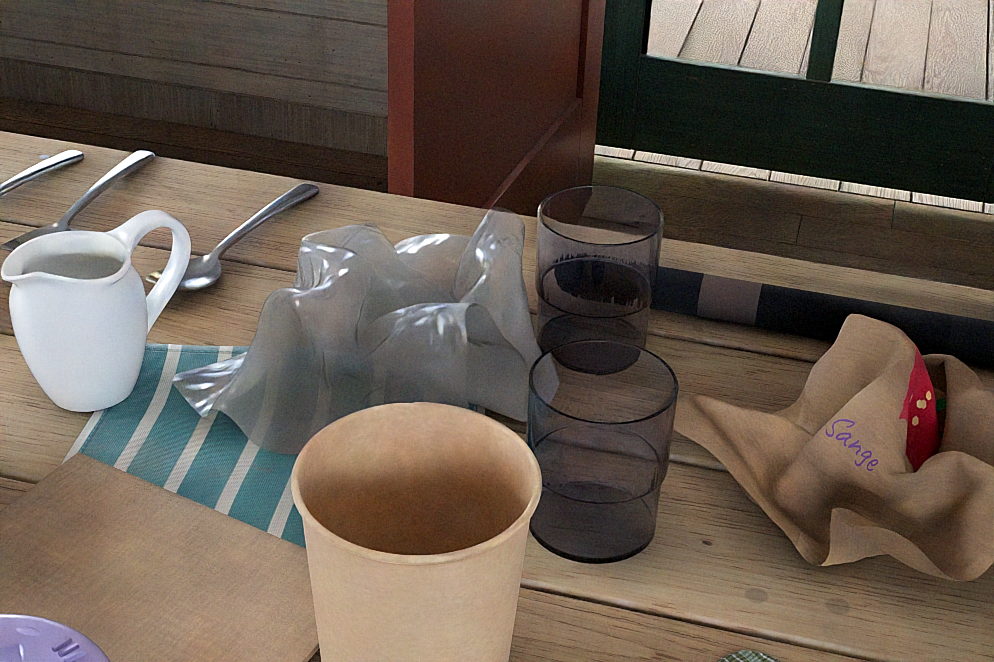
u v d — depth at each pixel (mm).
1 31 3354
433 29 2156
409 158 2198
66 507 873
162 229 1151
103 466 905
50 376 930
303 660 781
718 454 883
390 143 2197
